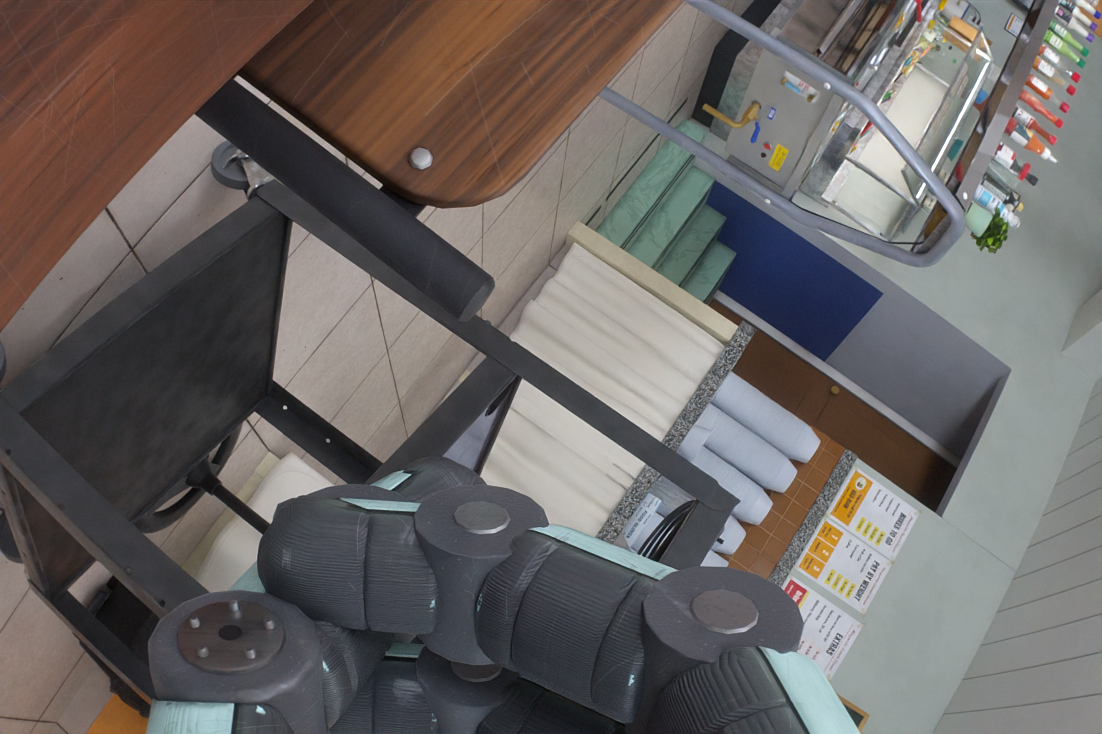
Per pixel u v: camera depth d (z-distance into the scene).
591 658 0.135
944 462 6.170
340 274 2.479
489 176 0.388
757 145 2.631
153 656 0.131
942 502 4.916
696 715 0.118
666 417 4.268
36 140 0.231
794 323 6.218
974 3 6.064
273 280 1.703
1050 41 2.671
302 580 0.146
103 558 1.131
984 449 4.915
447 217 2.941
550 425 4.201
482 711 0.157
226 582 2.602
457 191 0.383
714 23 4.494
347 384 3.040
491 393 1.449
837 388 6.230
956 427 5.944
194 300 1.486
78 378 1.293
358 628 0.152
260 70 0.377
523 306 4.461
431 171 0.383
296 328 2.430
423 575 0.147
